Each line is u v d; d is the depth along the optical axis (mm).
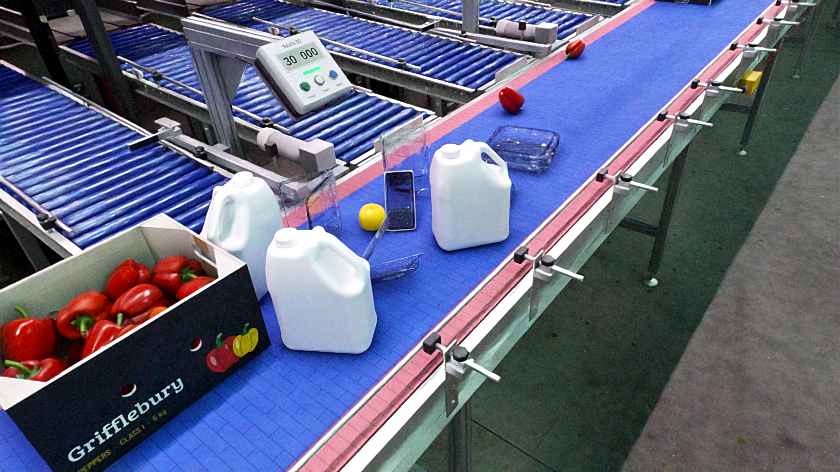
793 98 4115
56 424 852
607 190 1594
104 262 1126
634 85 2202
